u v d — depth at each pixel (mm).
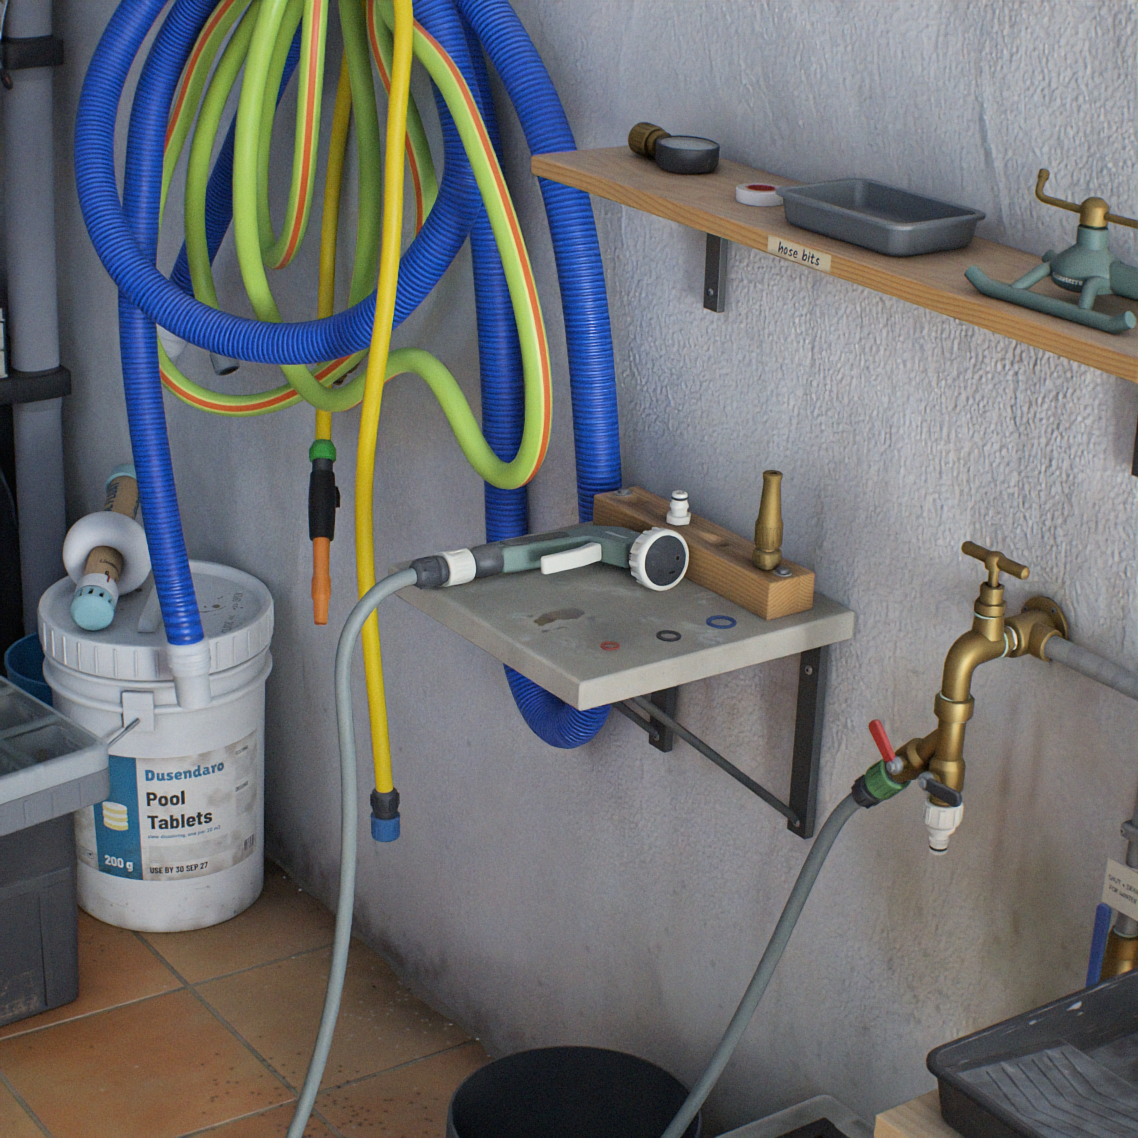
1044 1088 1681
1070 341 1790
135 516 3435
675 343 2506
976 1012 2294
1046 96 1992
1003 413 2112
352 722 2343
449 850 3117
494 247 2688
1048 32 1974
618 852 2781
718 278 2400
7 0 3556
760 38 2298
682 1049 2743
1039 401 2070
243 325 2743
